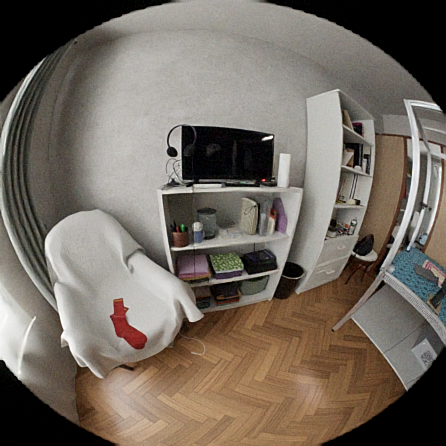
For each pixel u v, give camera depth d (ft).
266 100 2.460
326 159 2.705
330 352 2.099
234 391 1.608
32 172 1.403
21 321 0.639
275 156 3.183
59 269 1.699
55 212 2.373
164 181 2.914
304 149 3.232
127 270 2.844
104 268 2.446
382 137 2.770
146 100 1.988
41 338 0.933
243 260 3.693
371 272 4.355
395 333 1.301
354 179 3.086
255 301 3.946
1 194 0.586
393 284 1.382
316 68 1.878
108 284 2.468
